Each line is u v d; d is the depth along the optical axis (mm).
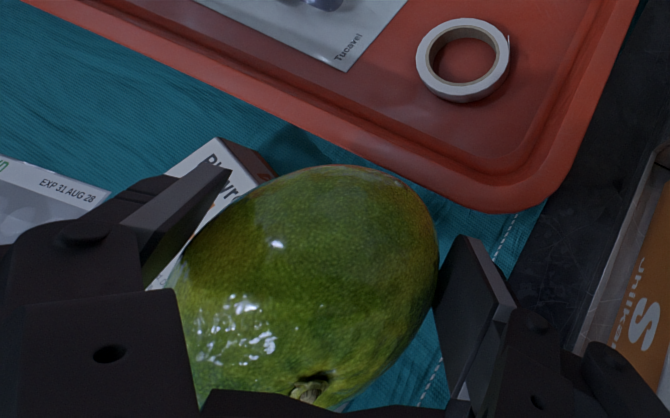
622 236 169
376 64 236
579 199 201
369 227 96
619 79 236
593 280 173
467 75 232
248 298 82
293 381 85
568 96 177
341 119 156
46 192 202
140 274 58
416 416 56
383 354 95
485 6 259
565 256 187
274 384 83
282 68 235
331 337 86
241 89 162
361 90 227
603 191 203
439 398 161
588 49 196
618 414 76
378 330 92
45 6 184
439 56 239
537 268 185
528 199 139
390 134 186
